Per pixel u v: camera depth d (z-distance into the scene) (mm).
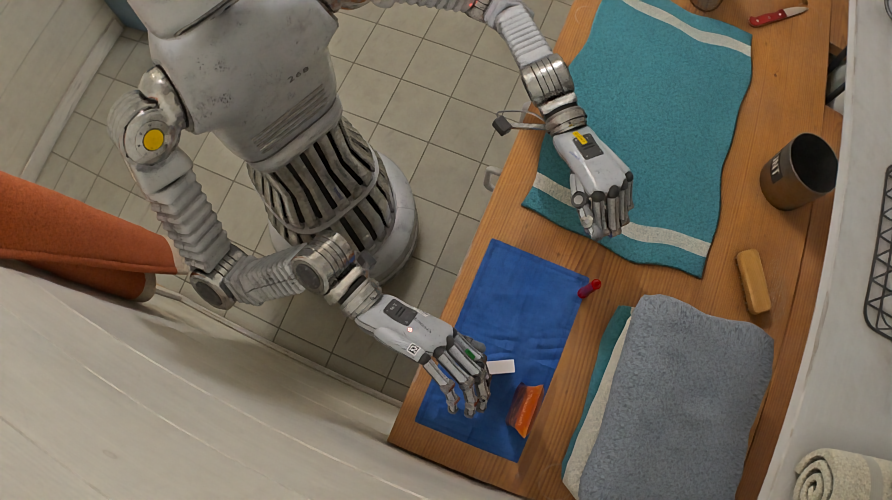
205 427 490
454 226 1923
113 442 323
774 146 1035
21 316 473
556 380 927
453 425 907
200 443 431
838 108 1128
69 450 269
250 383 880
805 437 468
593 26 1085
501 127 812
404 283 1876
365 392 1700
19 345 386
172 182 763
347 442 759
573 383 925
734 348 767
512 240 983
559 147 798
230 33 657
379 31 2109
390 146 1991
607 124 1033
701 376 756
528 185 1007
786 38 1104
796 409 479
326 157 1124
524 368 930
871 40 583
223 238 879
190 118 715
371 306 743
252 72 722
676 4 1106
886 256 513
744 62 1074
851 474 391
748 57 1078
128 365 557
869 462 402
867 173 536
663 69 1066
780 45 1098
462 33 2108
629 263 975
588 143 786
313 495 445
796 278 970
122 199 1941
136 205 1935
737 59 1077
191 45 647
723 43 1087
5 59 1581
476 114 2024
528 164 1017
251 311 1848
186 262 880
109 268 949
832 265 511
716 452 730
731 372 757
